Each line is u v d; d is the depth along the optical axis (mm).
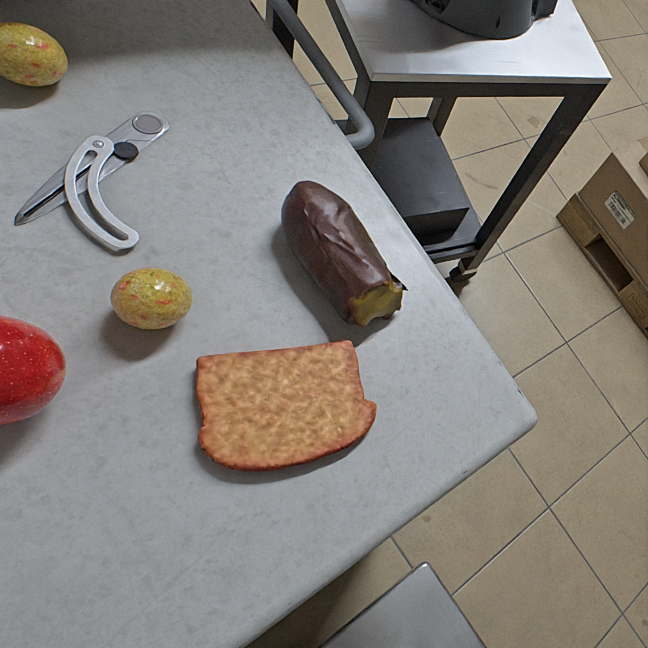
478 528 1336
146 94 535
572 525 1462
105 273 462
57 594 377
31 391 371
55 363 387
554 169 1940
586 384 1658
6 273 429
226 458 444
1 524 377
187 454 443
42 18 513
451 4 794
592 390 1661
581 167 2014
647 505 1604
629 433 1669
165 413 446
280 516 459
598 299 1812
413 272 606
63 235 457
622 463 1616
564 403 1594
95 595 386
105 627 383
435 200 1267
